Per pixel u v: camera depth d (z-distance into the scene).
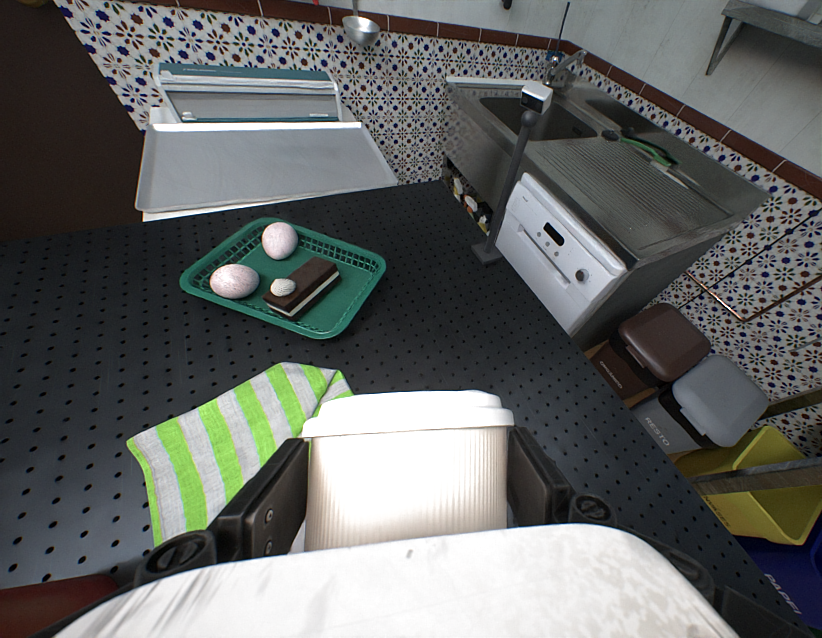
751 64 0.951
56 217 1.096
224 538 0.071
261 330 0.499
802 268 0.983
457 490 0.098
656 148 1.237
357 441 0.099
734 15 0.836
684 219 0.982
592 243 0.861
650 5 1.135
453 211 0.807
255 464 0.377
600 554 0.052
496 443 0.116
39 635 0.053
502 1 1.188
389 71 1.185
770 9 0.801
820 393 0.984
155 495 0.351
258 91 0.909
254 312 0.481
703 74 1.060
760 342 1.139
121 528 0.330
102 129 0.989
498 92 1.384
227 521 0.071
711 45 1.020
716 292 1.218
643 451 0.503
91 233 0.549
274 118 0.988
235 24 0.896
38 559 0.305
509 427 0.483
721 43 0.947
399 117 1.338
